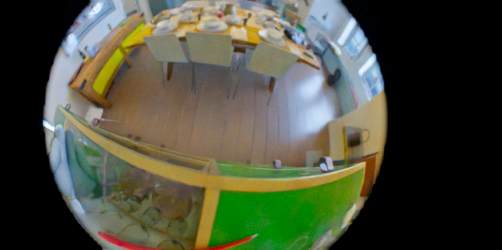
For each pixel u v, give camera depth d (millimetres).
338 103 1466
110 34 929
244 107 1357
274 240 78
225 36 631
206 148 1198
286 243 71
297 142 1219
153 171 113
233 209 101
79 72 681
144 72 1545
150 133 1234
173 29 736
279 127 1283
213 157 1169
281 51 620
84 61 713
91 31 596
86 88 746
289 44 734
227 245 77
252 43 719
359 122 604
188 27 771
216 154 1179
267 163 1146
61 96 443
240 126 1281
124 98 1391
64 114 132
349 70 1197
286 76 1560
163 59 977
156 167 115
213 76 1499
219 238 86
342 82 1343
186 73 1516
